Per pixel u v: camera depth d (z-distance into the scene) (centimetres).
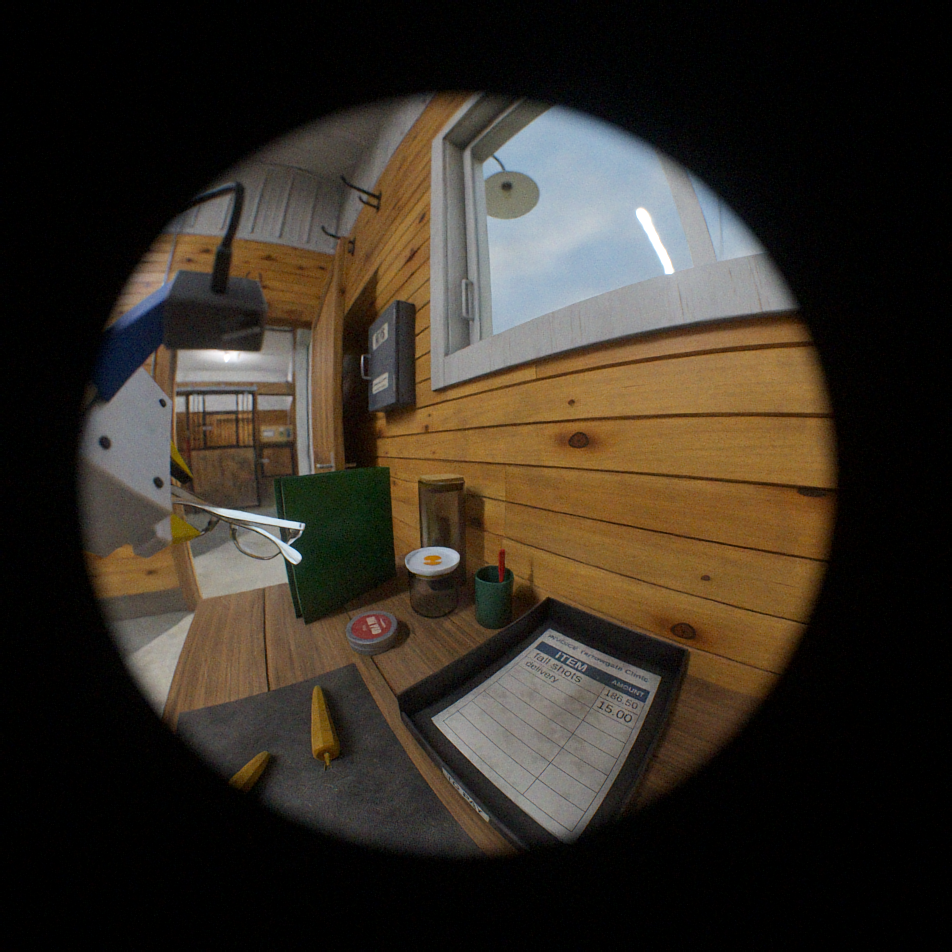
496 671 35.3
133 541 8.8
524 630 42.4
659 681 28.0
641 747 19.6
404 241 88.0
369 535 59.9
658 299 28.6
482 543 66.4
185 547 137.5
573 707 27.2
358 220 139.2
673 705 24.1
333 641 41.7
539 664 35.8
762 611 21.7
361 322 131.1
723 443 26.3
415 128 76.5
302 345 457.8
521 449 54.1
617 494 38.9
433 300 71.9
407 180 84.1
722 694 22.7
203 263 121.0
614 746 20.6
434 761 21.3
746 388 23.1
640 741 20.4
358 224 138.8
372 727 25.9
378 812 15.6
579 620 42.0
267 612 47.7
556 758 20.7
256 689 28.4
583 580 44.5
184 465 15.3
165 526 10.4
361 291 130.8
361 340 131.9
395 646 41.7
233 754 17.9
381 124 110.3
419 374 84.7
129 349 6.3
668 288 27.2
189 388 351.6
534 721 26.0
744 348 22.6
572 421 45.3
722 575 26.5
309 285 171.9
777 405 20.3
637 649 33.7
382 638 39.9
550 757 20.9
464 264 70.9
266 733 22.0
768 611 21.1
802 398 17.7
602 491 40.9
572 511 45.7
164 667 83.5
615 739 21.4
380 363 91.2
